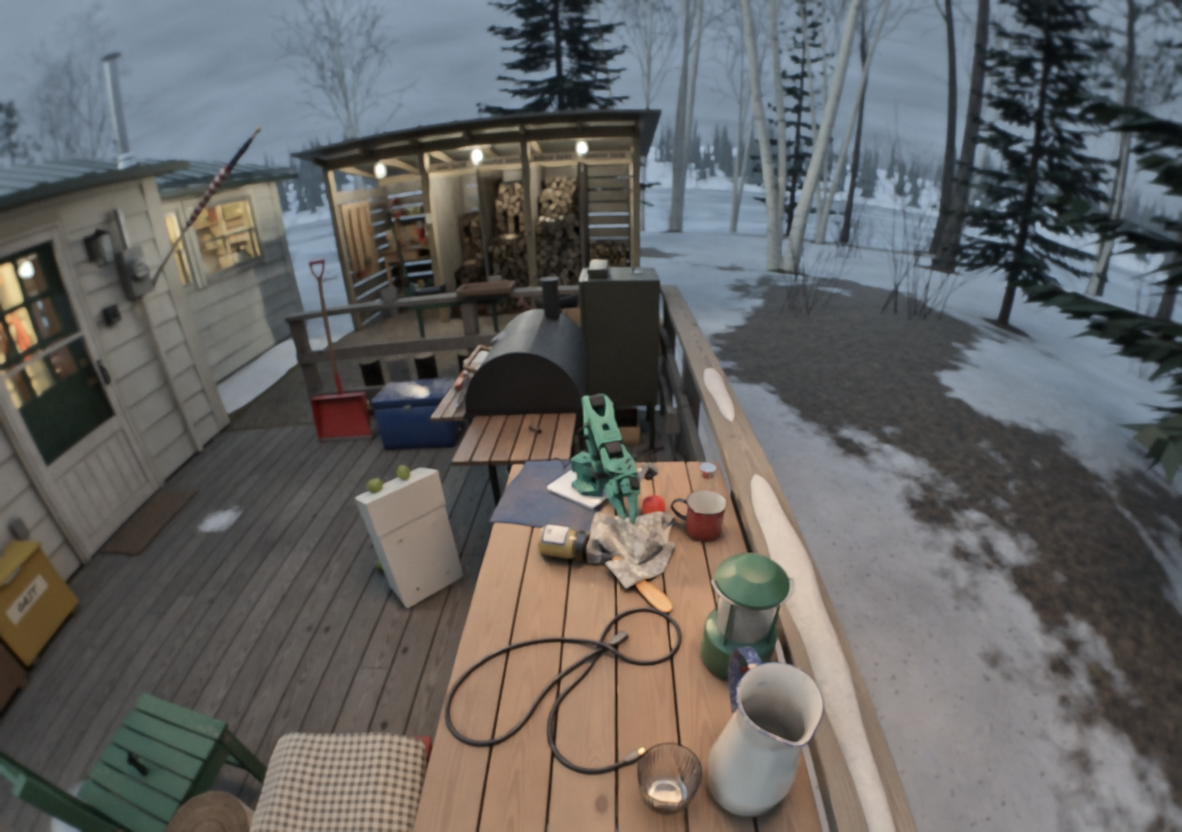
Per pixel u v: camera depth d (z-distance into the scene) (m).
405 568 2.020
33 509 1.931
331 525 2.615
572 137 4.673
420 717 1.689
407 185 6.169
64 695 1.565
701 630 0.897
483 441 1.691
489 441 1.690
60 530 2.133
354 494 2.859
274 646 1.920
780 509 1.089
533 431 1.737
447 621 2.064
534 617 0.930
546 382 1.780
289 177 5.273
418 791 1.035
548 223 5.435
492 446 1.661
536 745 0.720
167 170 2.426
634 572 0.987
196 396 3.392
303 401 4.125
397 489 1.834
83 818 0.664
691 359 1.919
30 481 1.904
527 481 1.302
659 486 1.274
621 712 0.766
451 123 4.298
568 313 4.040
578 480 1.244
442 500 2.009
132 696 1.630
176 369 3.128
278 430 3.657
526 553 1.079
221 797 0.983
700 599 0.959
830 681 0.730
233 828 0.925
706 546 1.084
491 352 1.837
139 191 2.418
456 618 2.078
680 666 0.835
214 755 1.110
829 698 0.711
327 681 1.794
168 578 2.245
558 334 1.977
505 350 1.748
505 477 2.963
